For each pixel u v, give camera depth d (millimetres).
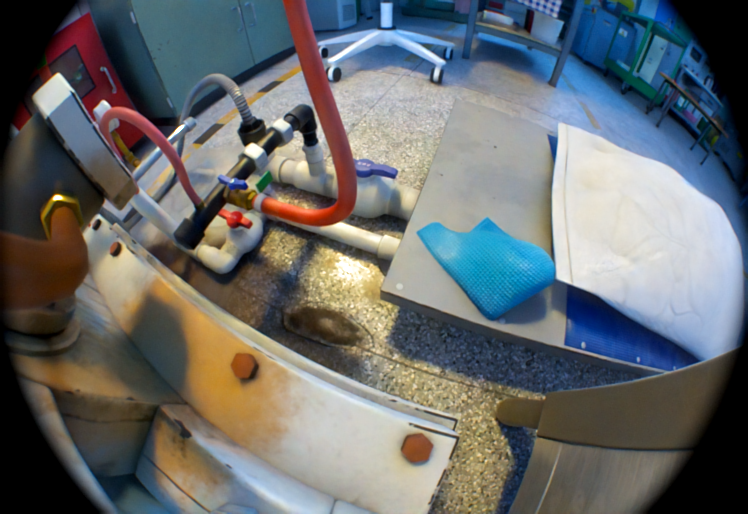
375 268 407
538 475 124
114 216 312
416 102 715
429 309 274
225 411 142
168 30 450
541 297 267
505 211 340
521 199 354
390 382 311
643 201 226
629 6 1080
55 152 53
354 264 411
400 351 335
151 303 187
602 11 1037
